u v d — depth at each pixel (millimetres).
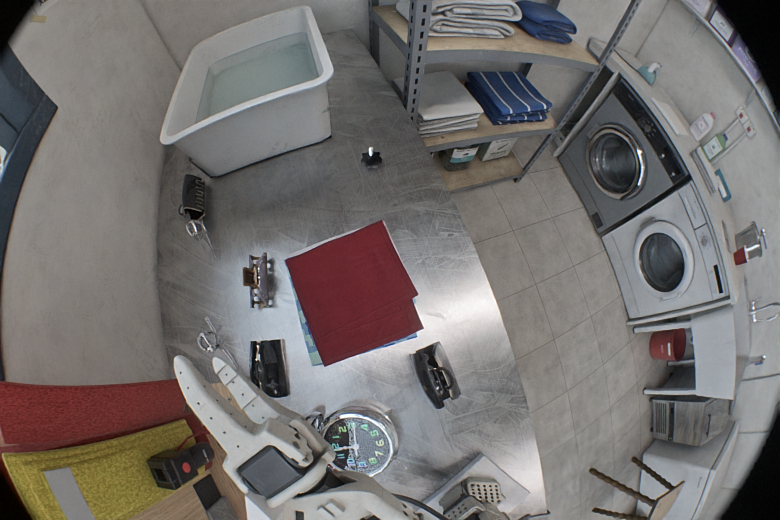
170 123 343
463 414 359
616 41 431
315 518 106
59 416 73
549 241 1379
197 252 439
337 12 626
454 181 1372
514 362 378
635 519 432
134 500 103
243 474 101
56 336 152
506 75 959
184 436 234
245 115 357
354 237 421
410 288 411
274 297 414
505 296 1301
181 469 168
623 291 1243
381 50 834
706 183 489
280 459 106
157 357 359
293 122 414
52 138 149
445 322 400
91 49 172
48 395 67
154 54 419
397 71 958
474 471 316
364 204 455
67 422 80
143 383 190
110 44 226
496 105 894
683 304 746
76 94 179
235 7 476
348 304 397
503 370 376
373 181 468
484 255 1362
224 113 330
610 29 651
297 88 336
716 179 457
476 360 382
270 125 401
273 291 417
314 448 132
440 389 328
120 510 78
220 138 381
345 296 401
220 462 318
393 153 484
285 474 103
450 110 861
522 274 1330
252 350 375
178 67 572
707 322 563
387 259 416
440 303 408
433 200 456
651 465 751
